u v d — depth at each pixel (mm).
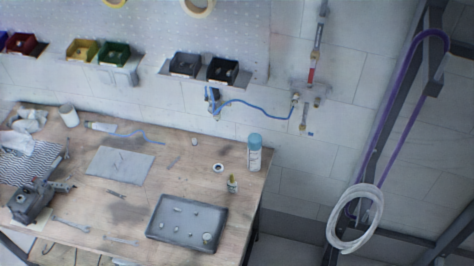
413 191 1901
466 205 1878
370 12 1166
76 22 1396
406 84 1245
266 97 1611
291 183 2111
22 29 1474
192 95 1702
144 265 1786
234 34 1310
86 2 1305
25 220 1592
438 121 1480
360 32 1239
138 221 1699
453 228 1991
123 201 1740
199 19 1285
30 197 1585
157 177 1799
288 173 2039
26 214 1572
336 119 1622
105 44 1438
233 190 1749
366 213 1402
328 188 2066
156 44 1423
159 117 1887
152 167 1823
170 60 1463
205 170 1822
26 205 1567
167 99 1760
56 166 1817
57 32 1458
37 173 1797
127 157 1833
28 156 1840
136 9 1355
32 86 1875
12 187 1762
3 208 1713
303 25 1271
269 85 1549
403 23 1167
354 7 1165
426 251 2337
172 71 1399
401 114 1503
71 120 1880
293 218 2424
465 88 1311
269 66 1450
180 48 1417
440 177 1758
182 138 1901
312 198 2185
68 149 1861
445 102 1391
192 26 1317
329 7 1188
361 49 1296
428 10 979
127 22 1355
